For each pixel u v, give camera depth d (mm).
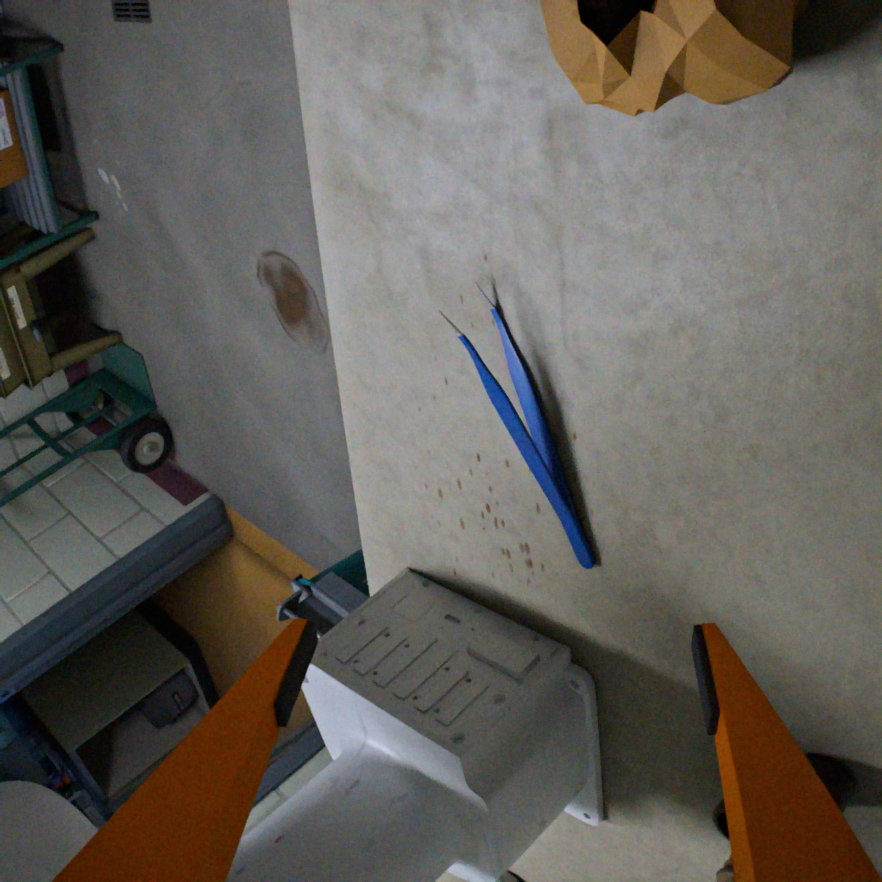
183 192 2232
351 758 420
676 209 248
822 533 269
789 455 264
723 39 167
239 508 3027
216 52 1834
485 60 266
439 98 288
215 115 1960
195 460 3088
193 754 168
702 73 181
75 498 3165
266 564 3119
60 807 351
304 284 2064
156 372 2942
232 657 4041
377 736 413
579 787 437
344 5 292
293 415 2422
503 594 418
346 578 2003
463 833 402
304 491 2611
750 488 282
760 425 267
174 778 161
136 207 2456
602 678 397
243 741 172
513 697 383
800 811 141
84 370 3411
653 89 190
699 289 257
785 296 237
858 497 252
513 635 415
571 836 506
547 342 314
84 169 2578
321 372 2210
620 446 315
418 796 399
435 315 349
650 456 307
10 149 2417
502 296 318
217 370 2607
